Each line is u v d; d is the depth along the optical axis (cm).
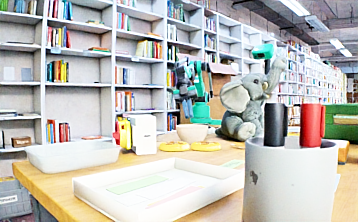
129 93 310.0
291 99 692.2
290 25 648.0
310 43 837.9
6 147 217.4
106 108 296.4
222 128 86.5
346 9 593.8
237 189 36.7
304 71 779.3
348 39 905.2
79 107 286.4
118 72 296.1
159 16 334.6
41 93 228.8
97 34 298.0
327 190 18.2
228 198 33.9
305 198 17.9
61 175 43.2
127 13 318.2
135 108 344.8
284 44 648.4
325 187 18.1
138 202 31.3
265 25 692.7
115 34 305.6
